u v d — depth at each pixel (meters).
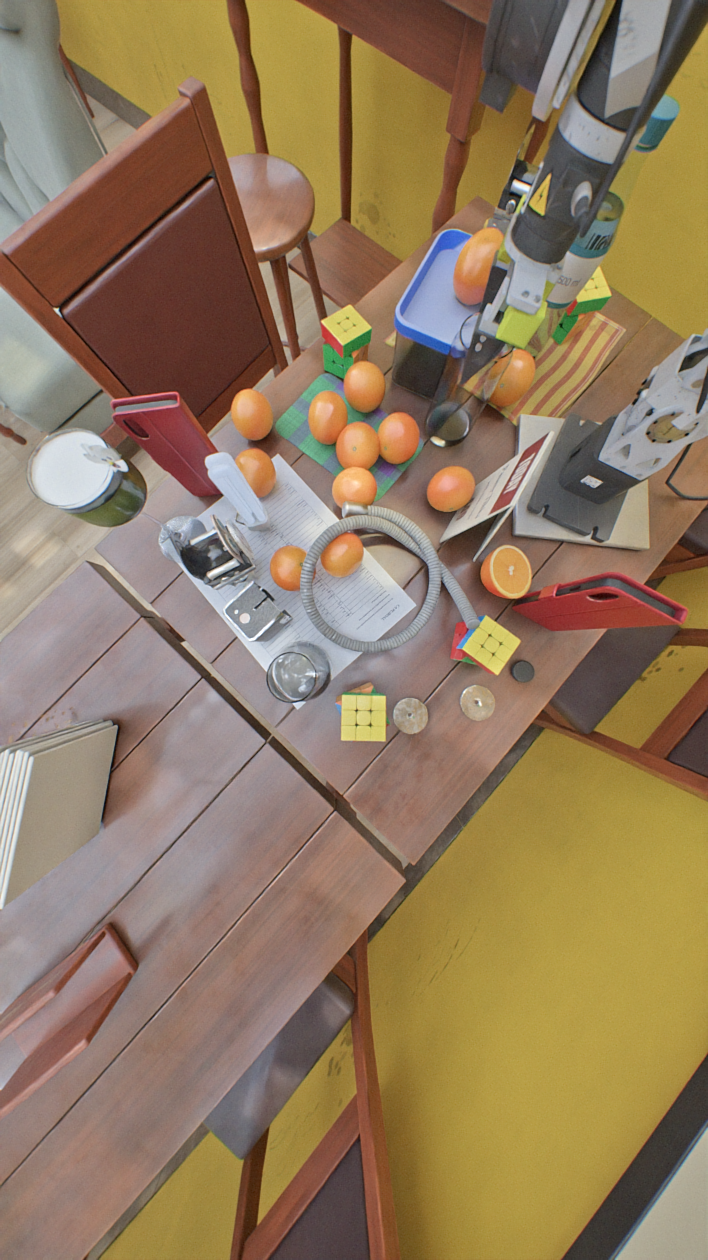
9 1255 0.303
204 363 0.562
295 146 1.059
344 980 0.638
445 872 0.892
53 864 0.296
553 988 0.520
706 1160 0.307
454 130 0.497
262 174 0.637
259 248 0.616
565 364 0.435
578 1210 0.351
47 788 0.282
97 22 1.188
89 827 0.338
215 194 0.424
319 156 1.033
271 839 0.356
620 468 0.327
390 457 0.381
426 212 0.950
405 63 0.482
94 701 0.377
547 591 0.316
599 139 0.164
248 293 0.543
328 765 0.366
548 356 0.436
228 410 0.669
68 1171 0.313
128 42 1.168
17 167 0.698
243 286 0.529
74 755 0.309
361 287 0.994
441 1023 0.613
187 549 0.312
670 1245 0.289
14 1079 0.294
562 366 0.434
